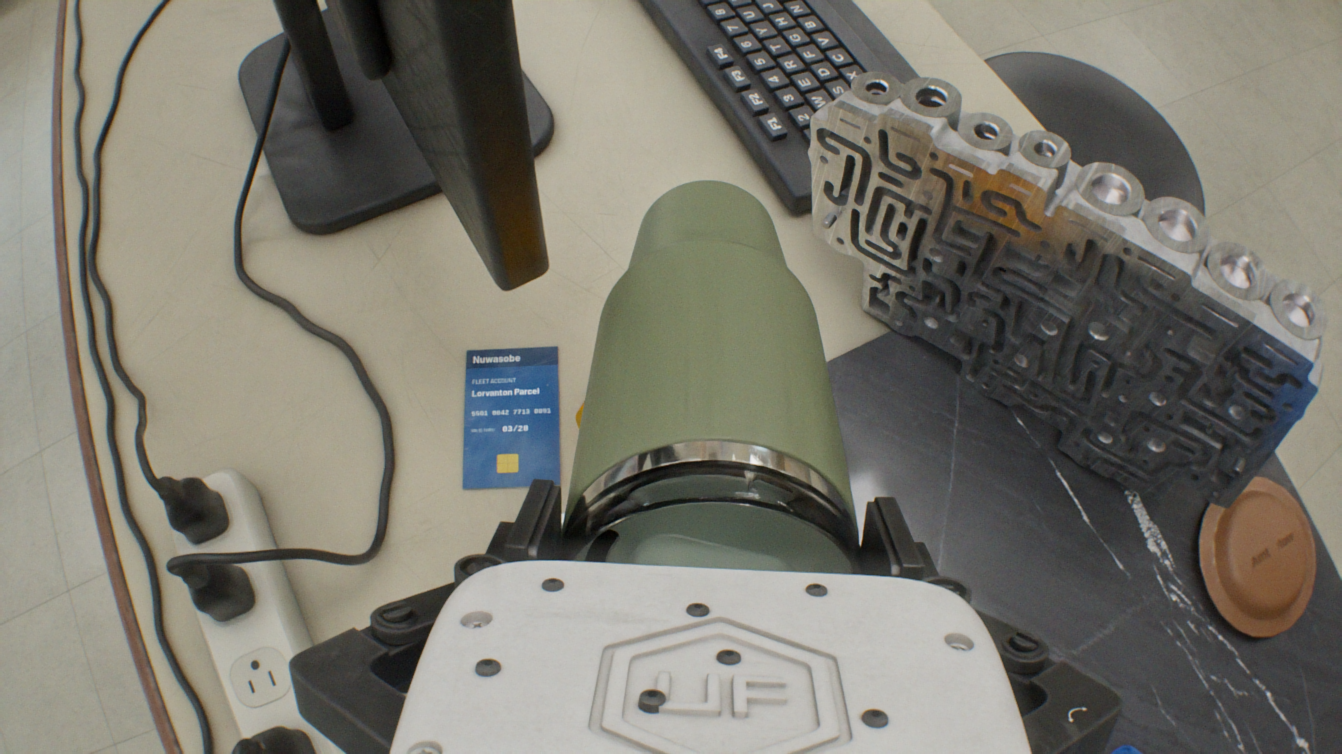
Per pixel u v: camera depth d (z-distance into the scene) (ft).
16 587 4.450
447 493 1.628
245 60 2.042
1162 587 1.566
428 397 1.709
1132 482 1.579
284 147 1.914
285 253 1.844
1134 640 1.521
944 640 0.487
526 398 1.710
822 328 1.799
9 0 6.992
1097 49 6.651
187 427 1.662
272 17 2.176
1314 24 7.341
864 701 0.430
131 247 1.847
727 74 1.964
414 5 0.968
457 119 1.054
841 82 1.991
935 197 1.431
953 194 1.427
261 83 2.005
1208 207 5.981
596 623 0.492
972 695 0.439
